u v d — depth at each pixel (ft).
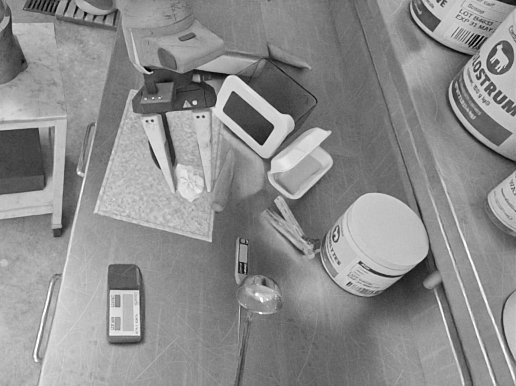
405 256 2.935
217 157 3.800
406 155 2.072
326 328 3.067
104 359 2.739
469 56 2.411
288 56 4.630
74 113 7.674
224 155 3.843
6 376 5.168
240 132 3.935
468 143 1.997
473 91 1.996
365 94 4.319
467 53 2.400
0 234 6.180
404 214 3.141
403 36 2.430
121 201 3.403
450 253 1.714
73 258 3.092
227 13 4.535
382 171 3.826
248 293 3.102
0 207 5.641
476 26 2.293
